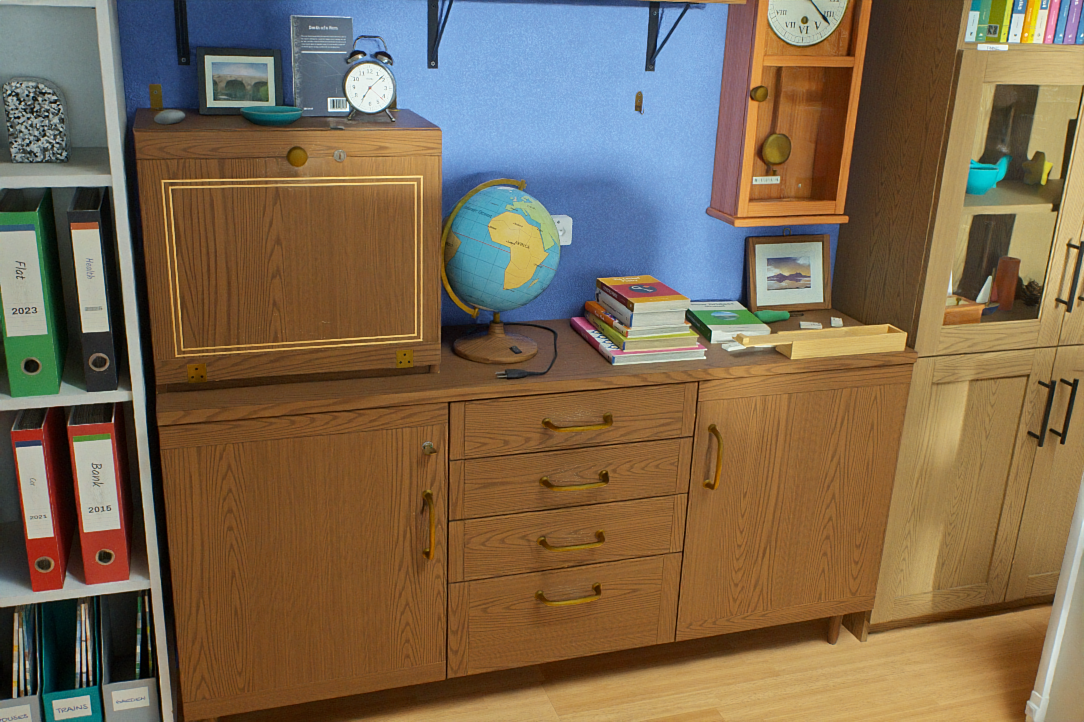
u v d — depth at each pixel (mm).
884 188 2434
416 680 2212
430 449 2030
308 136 1849
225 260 1875
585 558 2243
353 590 2097
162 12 1997
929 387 2424
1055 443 2605
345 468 2005
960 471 2549
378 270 1966
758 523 2356
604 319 2284
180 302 1875
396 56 2155
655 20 2291
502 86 2242
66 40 1950
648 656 2563
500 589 2202
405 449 2031
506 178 2311
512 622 2239
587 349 2261
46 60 1951
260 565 2017
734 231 2527
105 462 1927
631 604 2321
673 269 2510
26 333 1814
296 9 2068
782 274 2568
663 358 2208
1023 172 2712
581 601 2217
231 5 2030
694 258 2518
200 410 1876
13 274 1777
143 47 2007
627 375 2121
